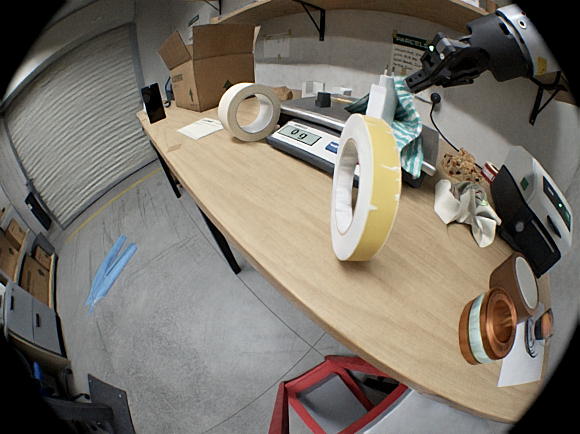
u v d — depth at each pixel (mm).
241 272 1075
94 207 1446
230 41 407
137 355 597
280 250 173
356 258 116
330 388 465
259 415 499
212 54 408
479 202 178
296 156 272
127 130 1538
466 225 194
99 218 1324
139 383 468
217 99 542
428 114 462
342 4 322
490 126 287
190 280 1010
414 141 231
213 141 342
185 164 282
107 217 1340
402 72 429
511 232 145
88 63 544
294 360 729
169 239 1214
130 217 1353
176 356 668
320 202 218
